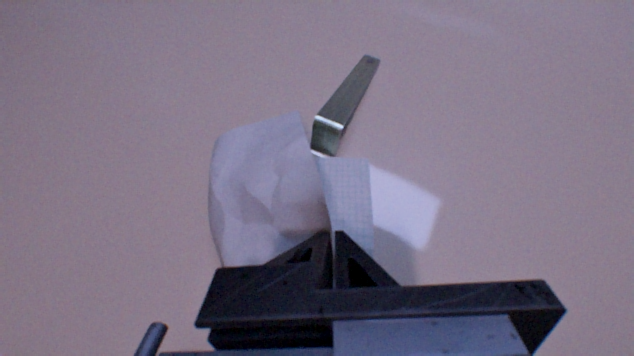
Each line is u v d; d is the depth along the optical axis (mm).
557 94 237
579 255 193
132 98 256
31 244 213
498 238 199
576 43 254
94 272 204
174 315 191
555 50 253
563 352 174
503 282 64
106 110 253
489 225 202
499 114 233
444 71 250
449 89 244
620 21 261
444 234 202
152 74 265
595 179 210
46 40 286
